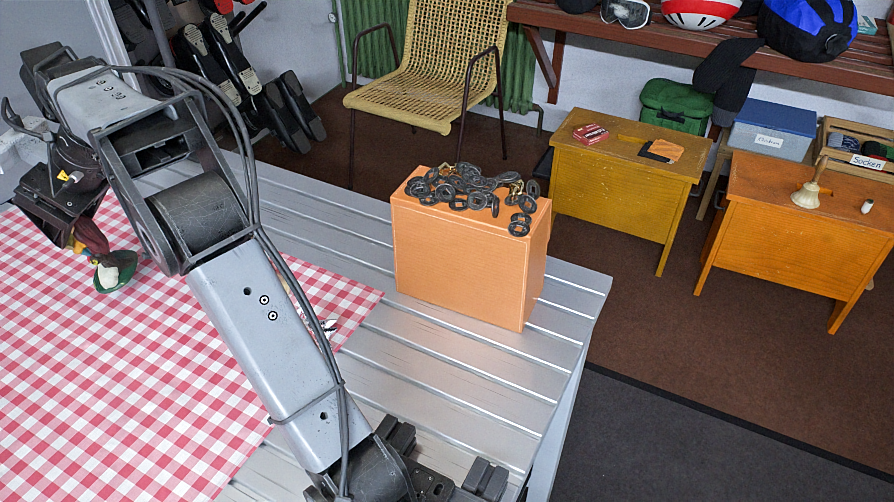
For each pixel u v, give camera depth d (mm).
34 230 1011
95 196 715
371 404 761
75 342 825
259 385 471
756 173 1839
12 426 724
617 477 1562
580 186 2057
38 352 811
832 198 1742
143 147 437
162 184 1114
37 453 697
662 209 1958
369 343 827
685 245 2264
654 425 1679
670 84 2355
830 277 1805
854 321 1971
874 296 2059
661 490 1535
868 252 1704
